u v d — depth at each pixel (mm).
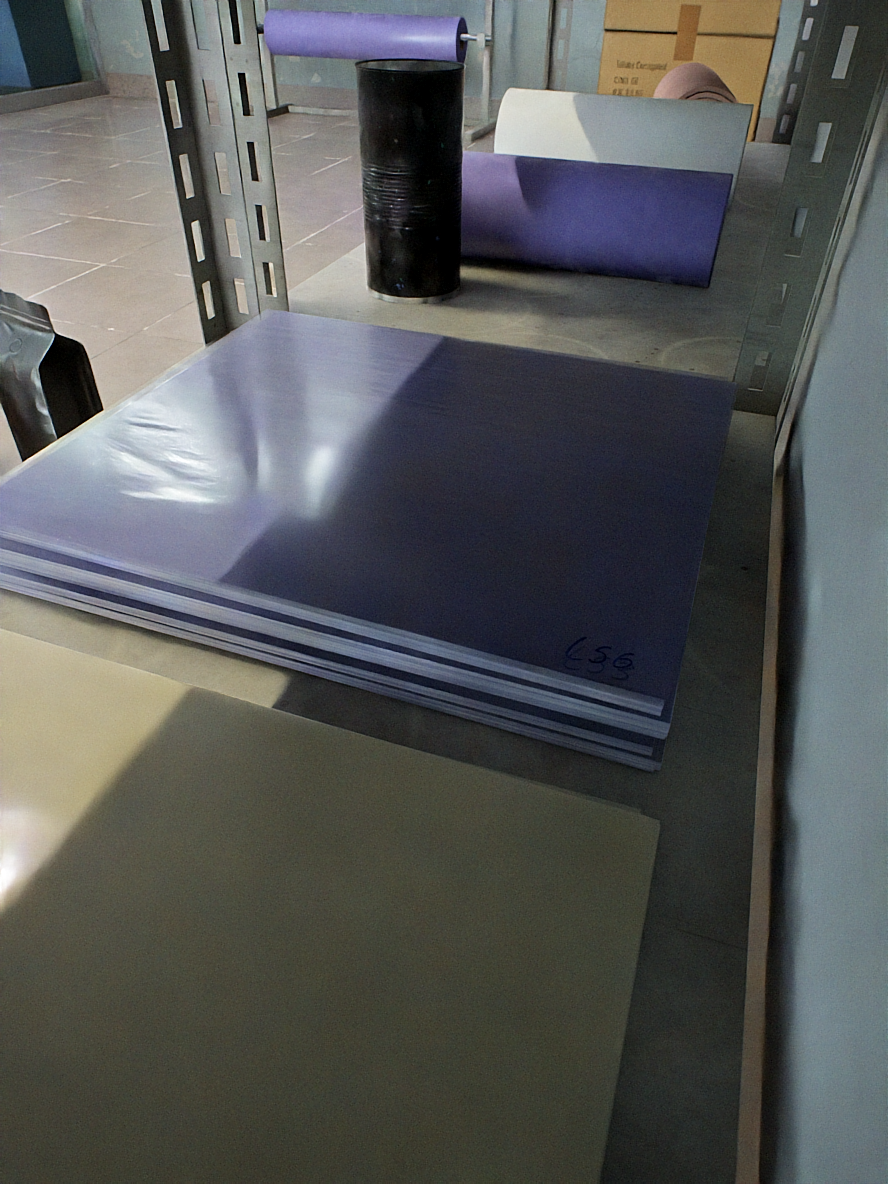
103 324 1985
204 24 4628
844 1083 201
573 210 823
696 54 1993
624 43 2022
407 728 365
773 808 361
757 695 386
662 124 1060
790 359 595
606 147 1085
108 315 2034
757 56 1960
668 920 295
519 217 842
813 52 1451
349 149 3792
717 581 456
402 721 369
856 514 331
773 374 605
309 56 4149
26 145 3725
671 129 1057
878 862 213
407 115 700
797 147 515
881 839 214
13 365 1190
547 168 834
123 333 1943
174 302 2118
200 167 655
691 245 804
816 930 254
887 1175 166
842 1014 213
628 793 339
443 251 783
